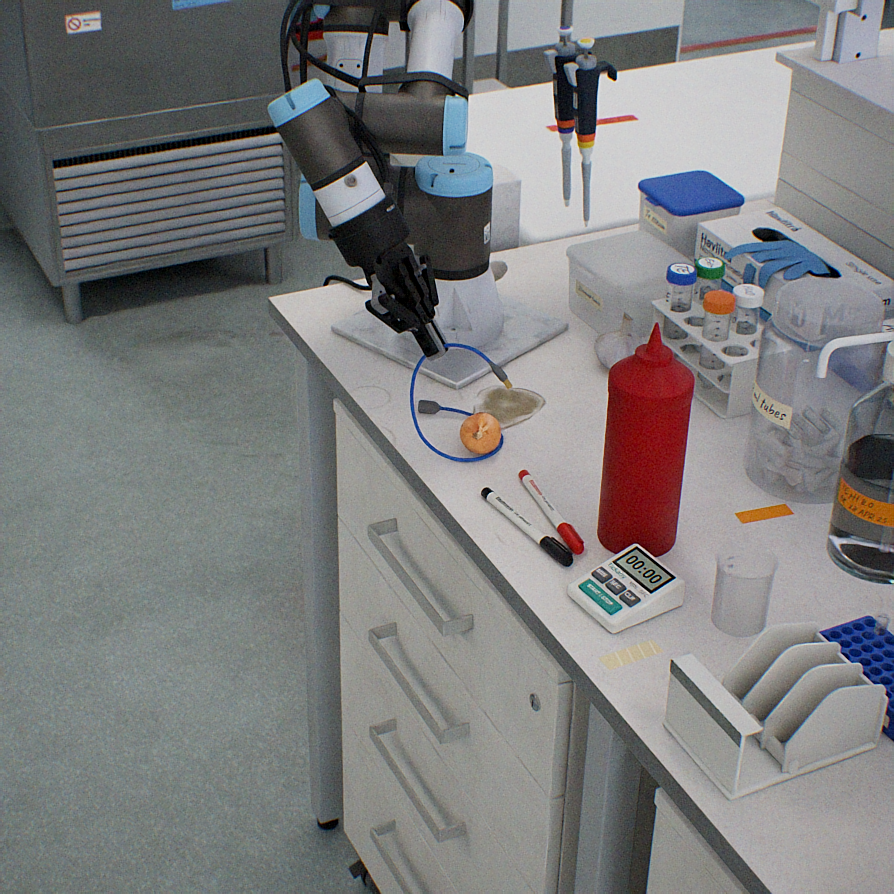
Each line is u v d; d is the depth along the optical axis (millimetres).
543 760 1672
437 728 1832
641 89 2816
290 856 2475
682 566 1597
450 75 1782
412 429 1801
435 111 1719
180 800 2570
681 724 1378
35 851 2475
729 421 1825
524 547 1619
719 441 1790
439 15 1810
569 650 1487
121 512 3228
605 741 1523
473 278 1914
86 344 3794
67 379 3659
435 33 1794
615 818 1574
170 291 4025
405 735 2050
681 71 2895
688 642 1499
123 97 3620
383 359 1931
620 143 2610
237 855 2475
